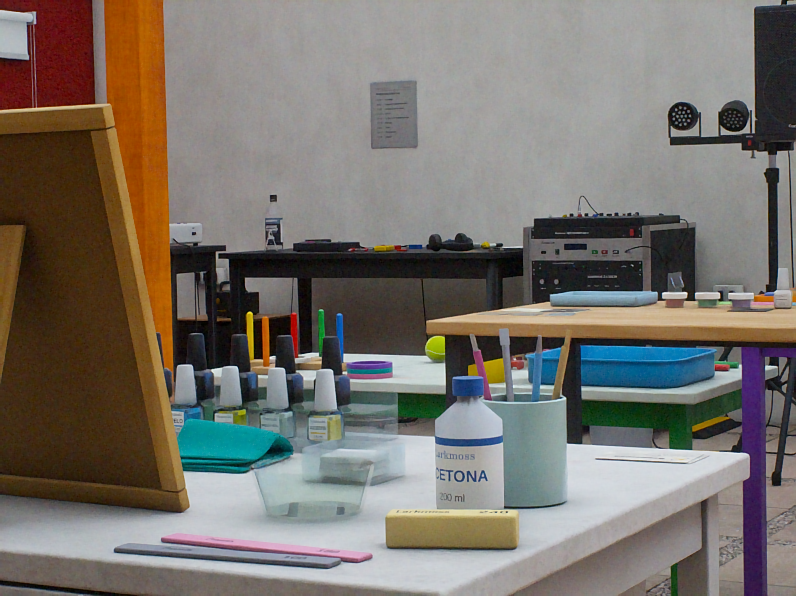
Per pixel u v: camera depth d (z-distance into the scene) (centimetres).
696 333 292.8
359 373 412.9
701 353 406.1
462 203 822.4
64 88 898.3
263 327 428.7
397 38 833.7
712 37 761.1
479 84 814.8
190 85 891.0
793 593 441.5
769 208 703.8
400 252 755.5
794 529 523.9
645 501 146.6
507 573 122.9
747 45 754.0
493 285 737.1
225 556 125.2
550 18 796.2
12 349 149.9
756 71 618.9
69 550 130.2
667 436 726.4
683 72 768.1
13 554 131.1
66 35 899.3
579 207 766.0
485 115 814.3
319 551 125.9
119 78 407.6
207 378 193.4
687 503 155.3
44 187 142.3
